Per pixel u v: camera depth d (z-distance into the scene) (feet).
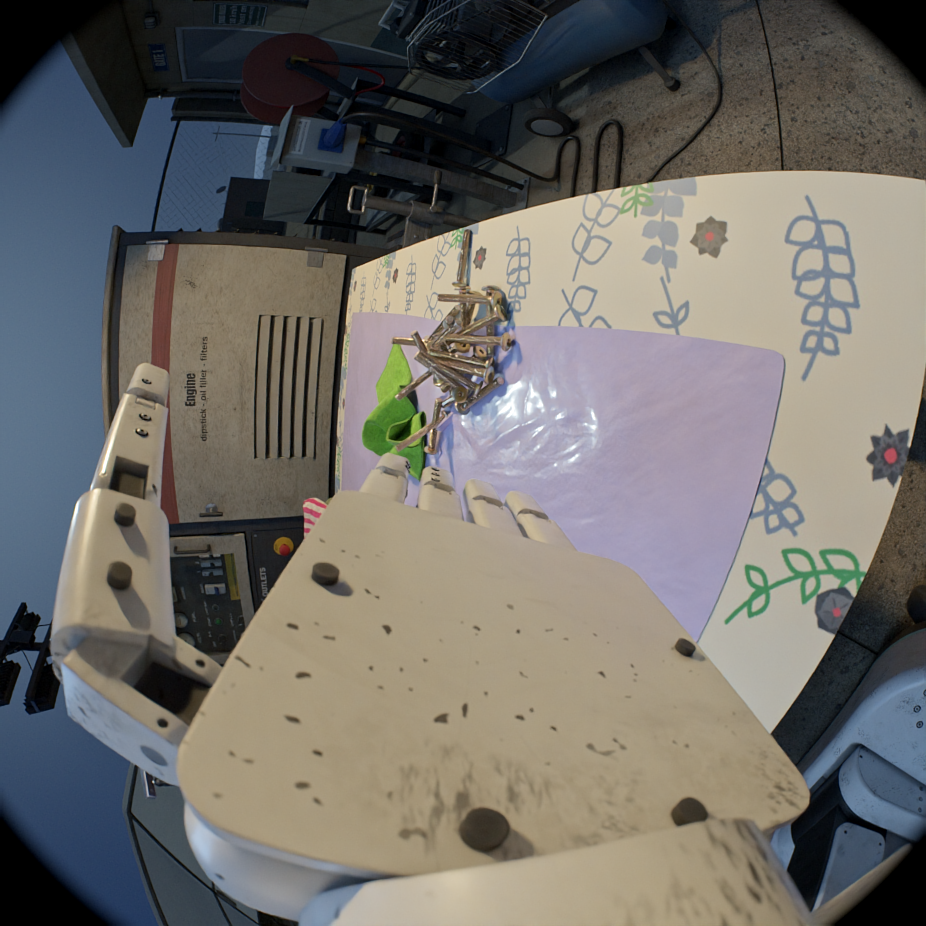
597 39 2.202
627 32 1.998
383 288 2.035
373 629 0.168
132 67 4.960
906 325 0.325
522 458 1.092
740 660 0.565
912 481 1.553
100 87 4.048
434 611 0.197
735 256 0.554
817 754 1.179
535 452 1.045
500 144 5.014
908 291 0.311
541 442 1.024
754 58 1.785
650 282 0.717
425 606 0.199
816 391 0.467
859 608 1.822
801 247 0.448
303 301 3.771
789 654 0.488
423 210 3.703
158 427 0.277
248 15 4.782
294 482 4.306
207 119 8.827
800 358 0.484
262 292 3.536
